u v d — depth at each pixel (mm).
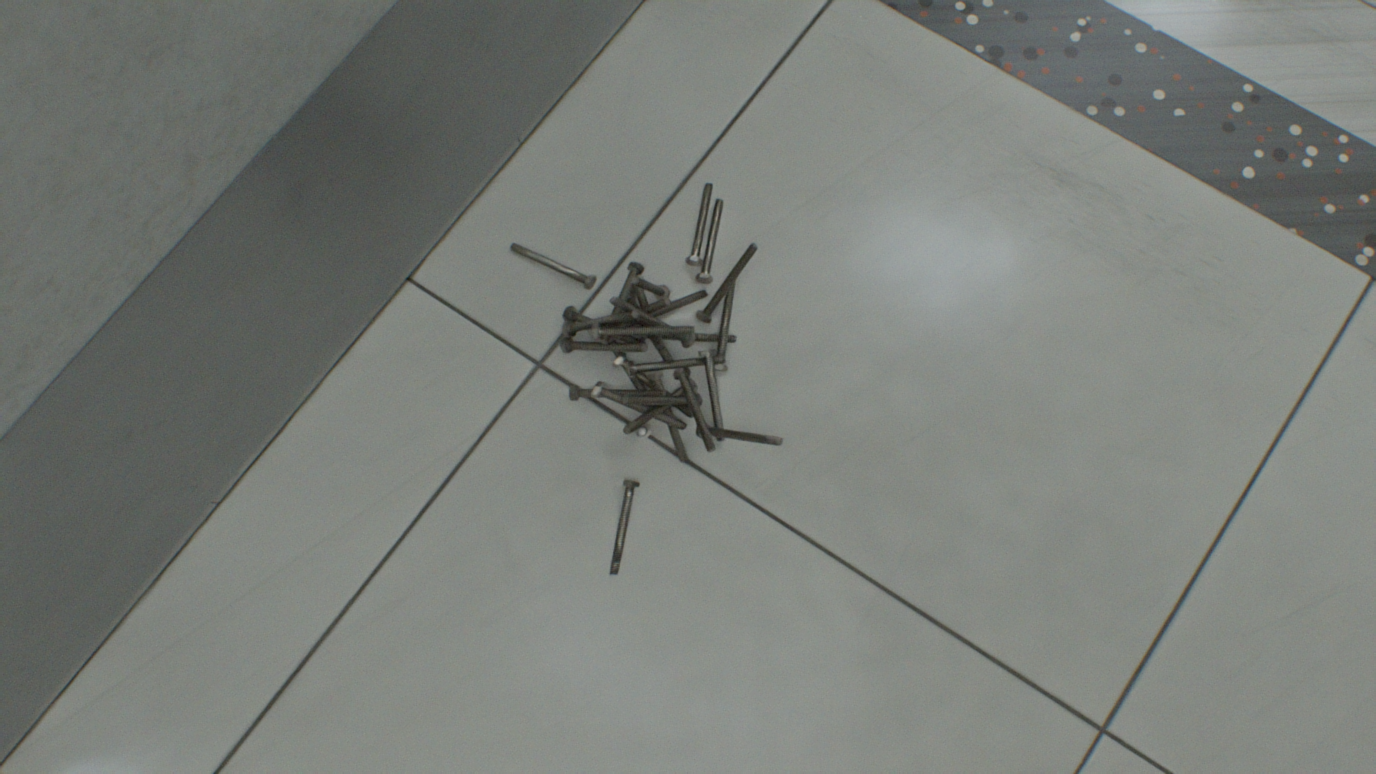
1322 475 615
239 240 462
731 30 696
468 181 632
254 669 593
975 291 647
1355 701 582
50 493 456
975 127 676
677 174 669
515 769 578
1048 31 692
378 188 542
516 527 613
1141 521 610
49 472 446
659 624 598
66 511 475
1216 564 603
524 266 655
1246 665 588
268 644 597
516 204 665
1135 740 578
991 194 664
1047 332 640
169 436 513
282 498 619
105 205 377
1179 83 682
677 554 608
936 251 654
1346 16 694
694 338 624
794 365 636
